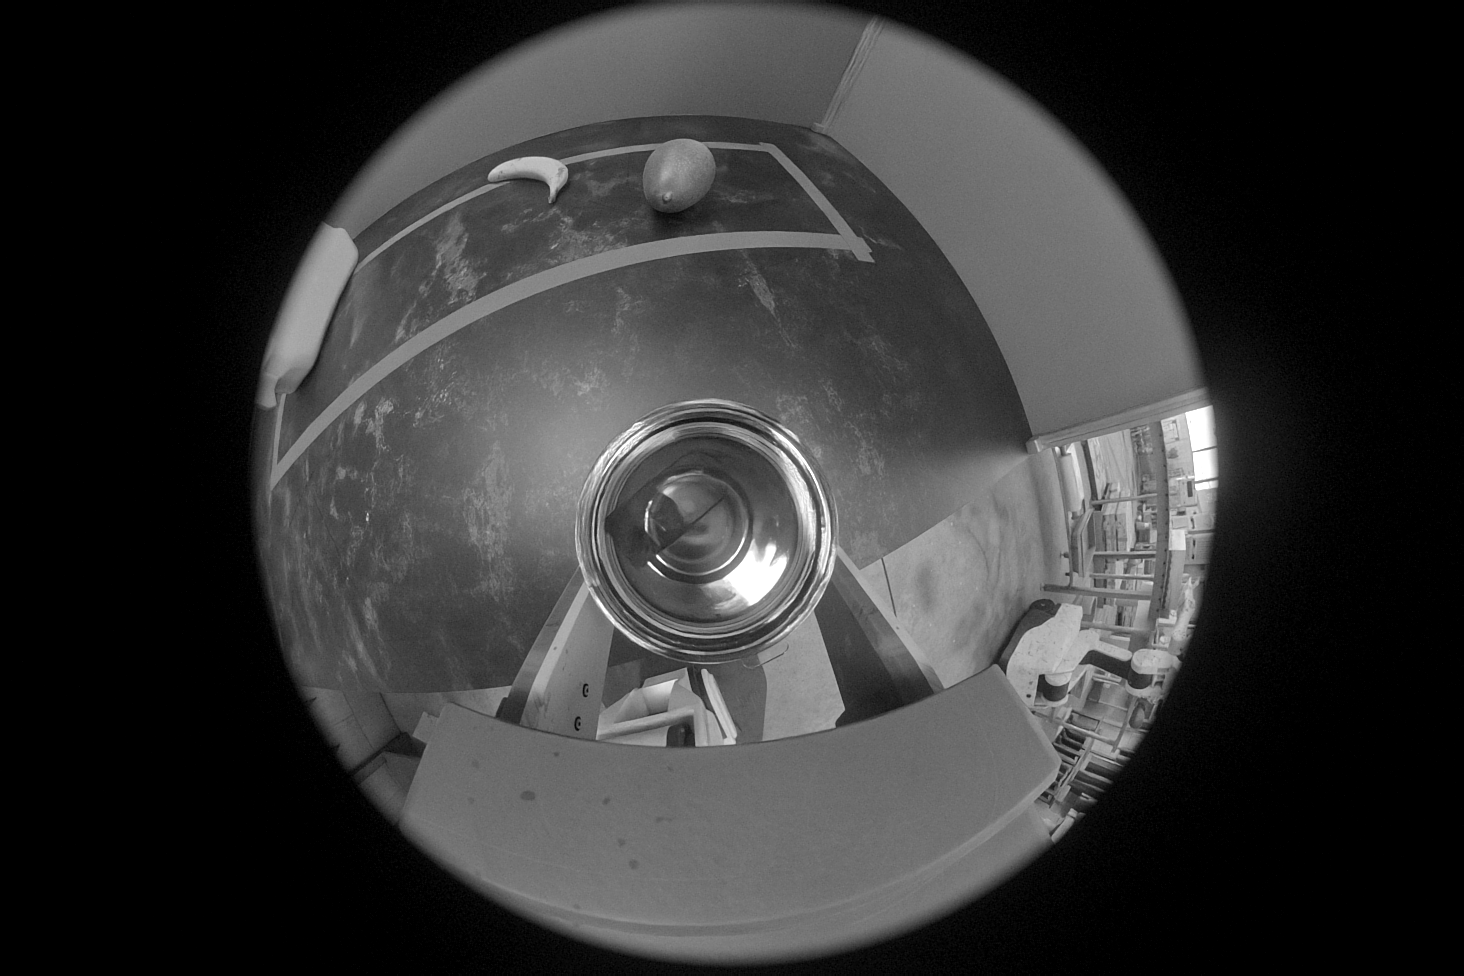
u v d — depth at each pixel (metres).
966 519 1.088
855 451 0.202
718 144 0.244
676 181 0.157
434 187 0.156
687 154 0.147
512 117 0.140
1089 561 0.949
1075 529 1.020
